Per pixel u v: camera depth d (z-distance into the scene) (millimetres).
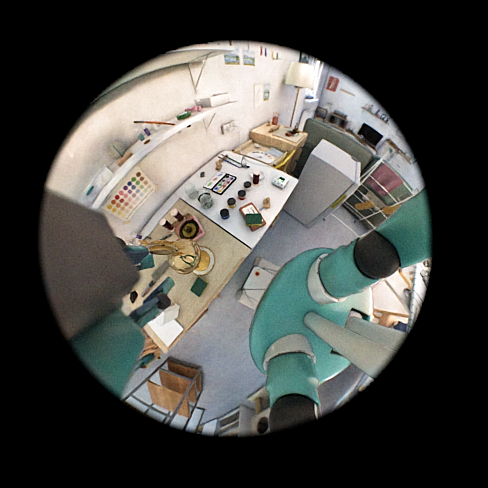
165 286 94
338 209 1337
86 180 218
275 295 288
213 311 1110
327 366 174
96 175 248
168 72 153
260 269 1003
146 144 262
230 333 1014
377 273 111
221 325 1052
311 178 768
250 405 597
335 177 595
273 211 577
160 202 664
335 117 1608
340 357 175
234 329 1027
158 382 744
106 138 197
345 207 1280
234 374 821
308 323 219
